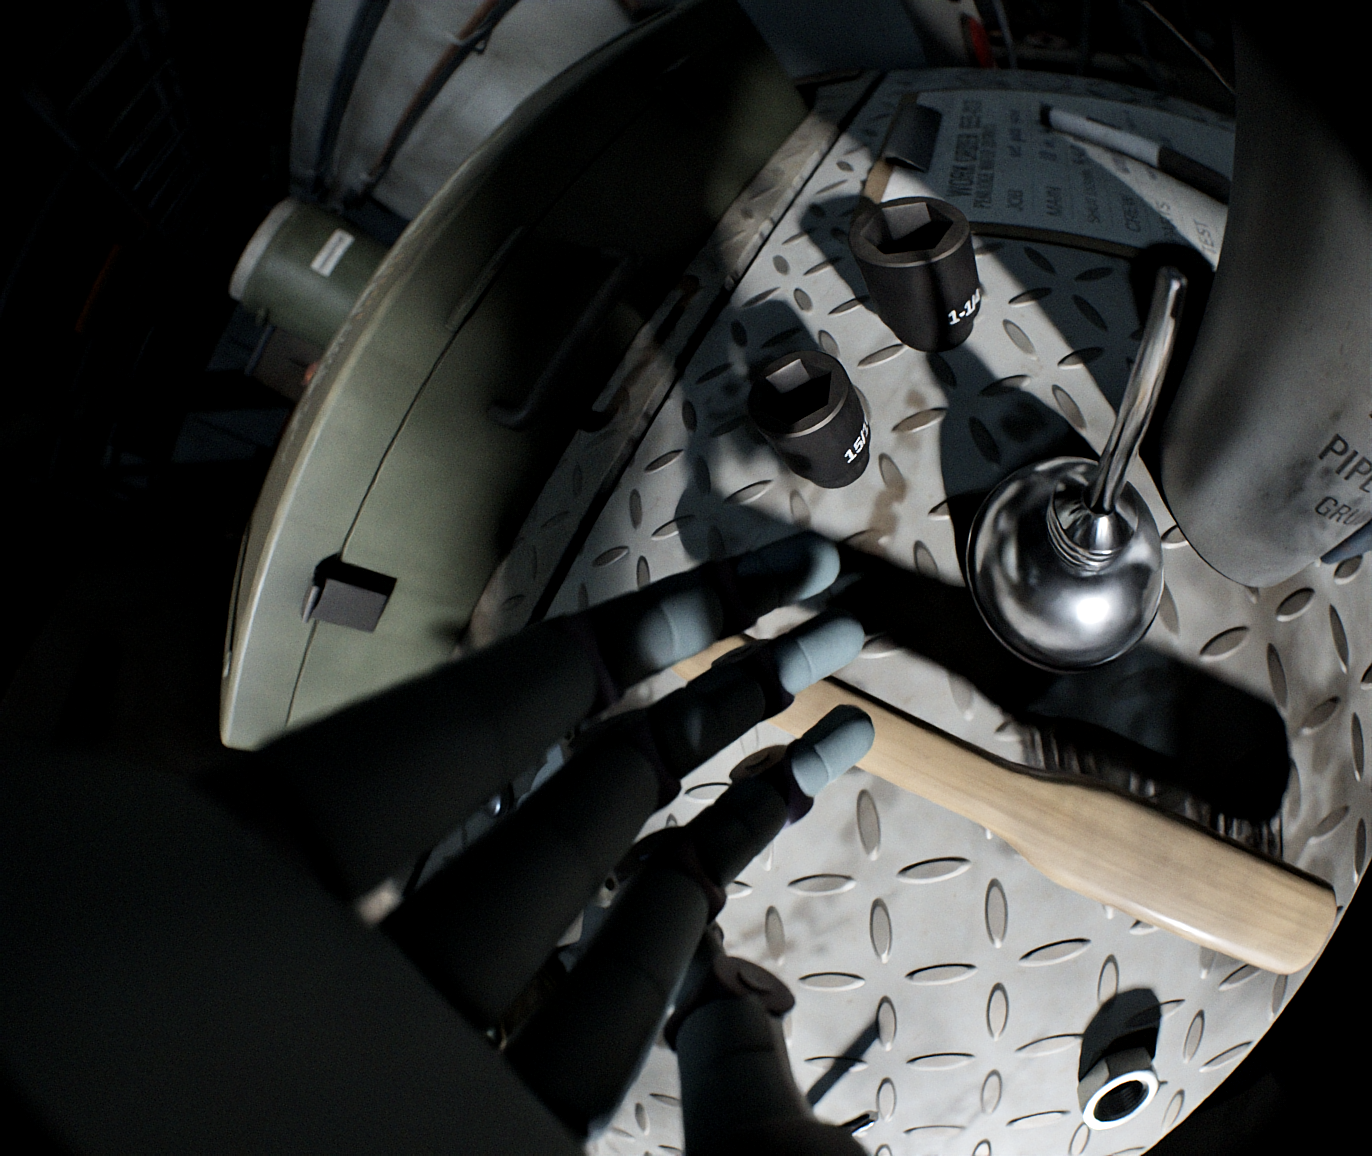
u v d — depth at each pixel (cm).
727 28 17.8
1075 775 8.5
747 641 14.9
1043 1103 5.8
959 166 16.7
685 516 22.8
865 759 11.9
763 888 15.7
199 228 102.1
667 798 7.7
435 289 20.0
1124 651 9.9
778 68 21.9
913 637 15.2
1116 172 10.2
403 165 72.1
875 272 13.9
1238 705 6.9
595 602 24.9
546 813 5.4
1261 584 6.6
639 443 27.8
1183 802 7.6
